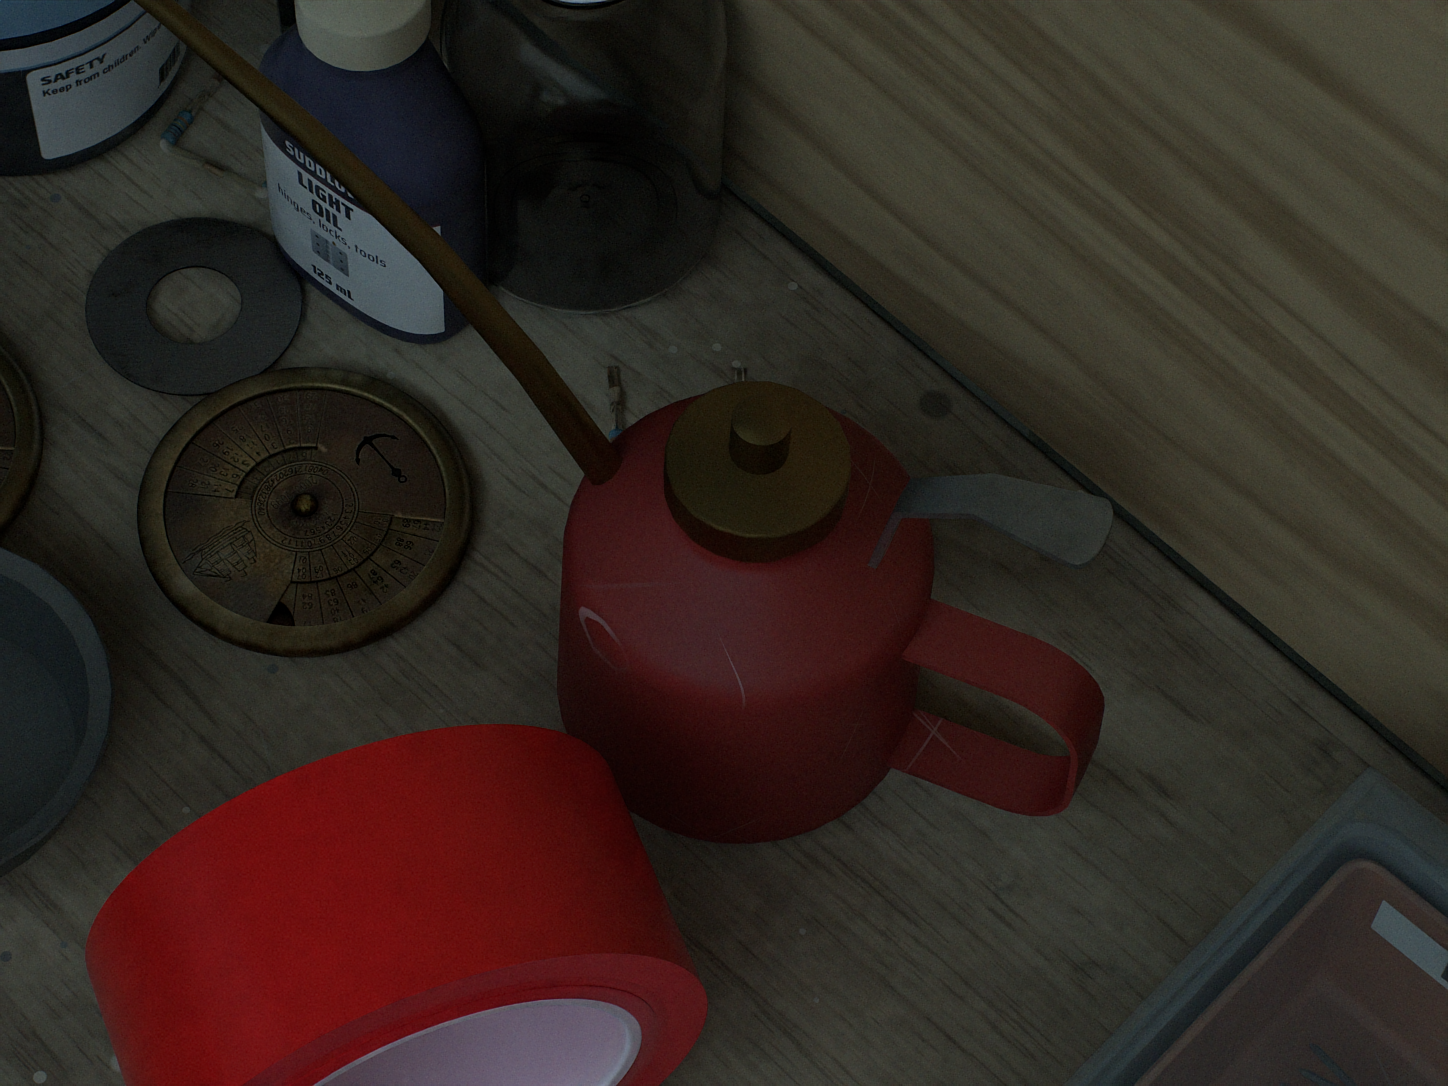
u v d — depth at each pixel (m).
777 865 0.780
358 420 0.828
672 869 0.778
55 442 0.827
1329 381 0.731
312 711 0.794
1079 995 0.767
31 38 0.808
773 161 0.848
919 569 0.740
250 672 0.799
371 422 0.828
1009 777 0.776
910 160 0.801
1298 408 0.746
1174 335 0.764
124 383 0.837
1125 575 0.821
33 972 0.760
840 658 0.727
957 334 0.834
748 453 0.705
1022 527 0.685
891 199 0.818
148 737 0.789
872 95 0.796
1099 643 0.811
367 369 0.841
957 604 0.815
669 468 0.714
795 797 0.762
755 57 0.824
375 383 0.832
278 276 0.850
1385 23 0.646
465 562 0.816
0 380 0.829
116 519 0.818
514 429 0.834
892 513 0.702
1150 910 0.778
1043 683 0.735
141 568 0.811
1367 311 0.706
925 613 0.744
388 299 0.829
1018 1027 0.763
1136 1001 0.767
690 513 0.710
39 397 0.834
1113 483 0.823
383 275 0.821
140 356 0.837
